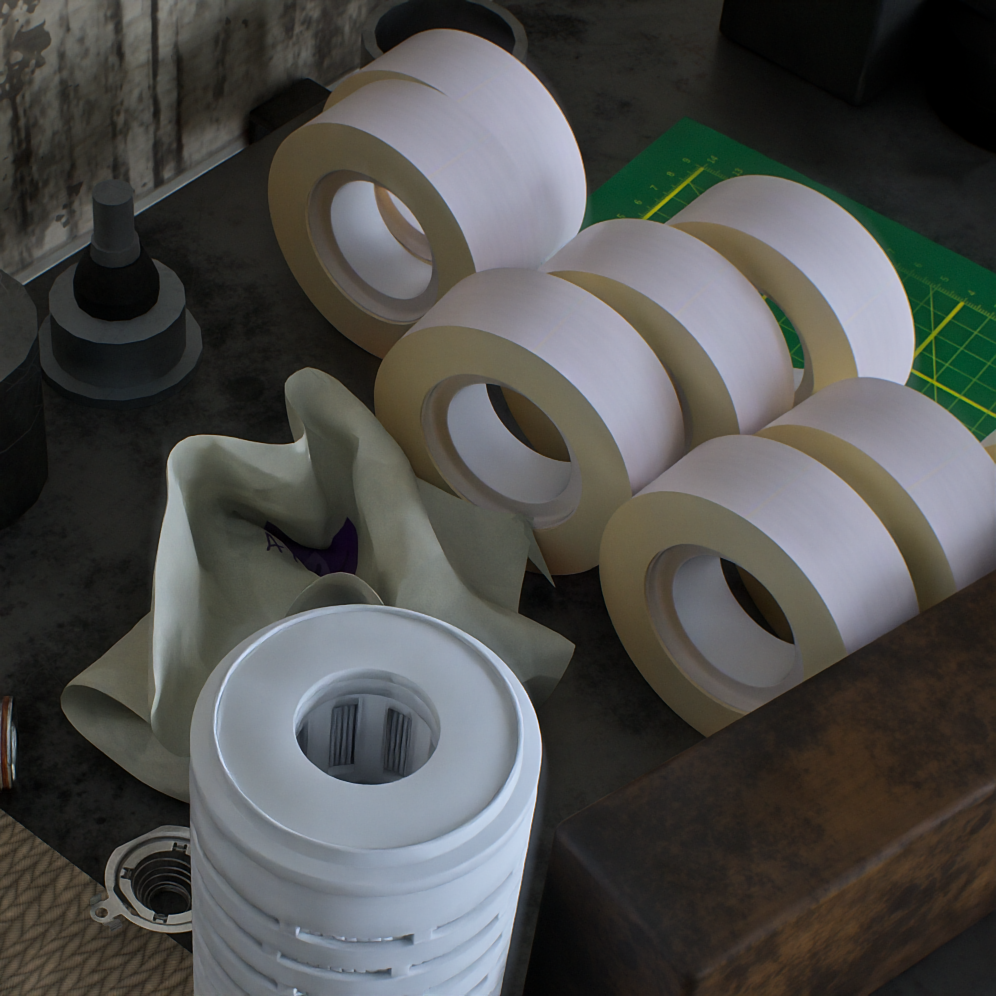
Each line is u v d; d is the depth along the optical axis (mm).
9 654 613
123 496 651
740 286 602
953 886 531
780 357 608
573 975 514
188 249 720
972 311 710
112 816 581
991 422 678
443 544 616
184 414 673
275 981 456
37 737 596
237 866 432
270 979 456
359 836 420
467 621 566
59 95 709
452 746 434
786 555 537
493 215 636
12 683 607
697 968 468
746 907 478
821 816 493
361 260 682
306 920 430
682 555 574
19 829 574
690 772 500
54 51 695
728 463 559
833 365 611
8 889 562
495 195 636
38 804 582
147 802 584
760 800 496
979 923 567
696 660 594
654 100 779
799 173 751
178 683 568
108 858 572
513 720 438
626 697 610
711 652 592
